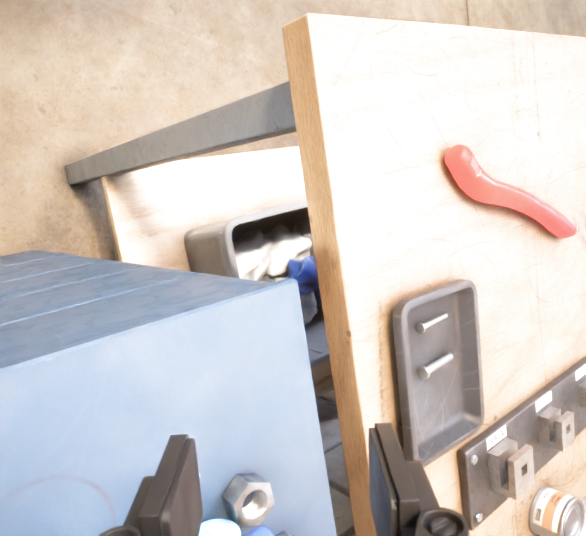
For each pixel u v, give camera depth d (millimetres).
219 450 354
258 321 368
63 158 1139
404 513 129
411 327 512
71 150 1148
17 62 1070
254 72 1426
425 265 524
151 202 1023
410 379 487
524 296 647
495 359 615
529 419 651
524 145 625
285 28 439
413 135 501
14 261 865
